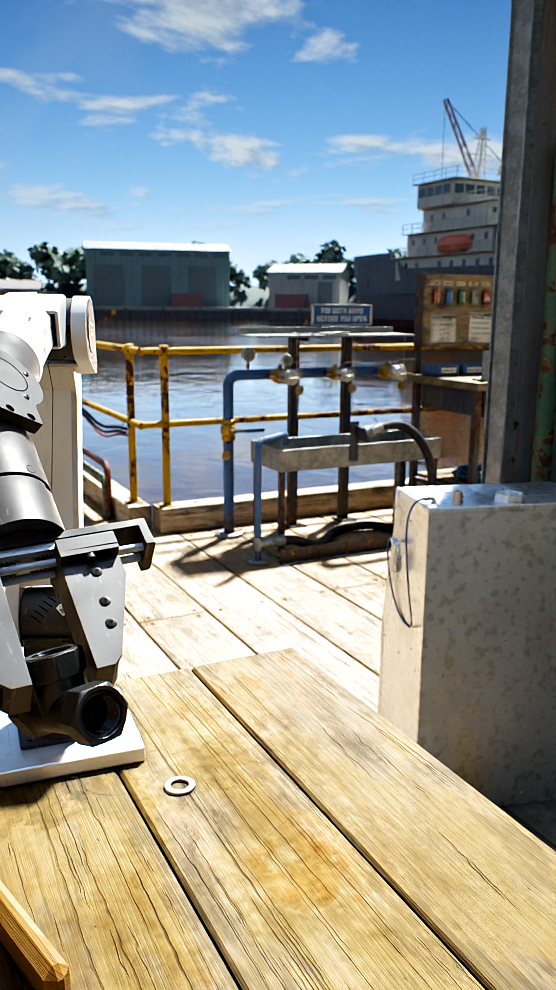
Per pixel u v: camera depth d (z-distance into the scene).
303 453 4.401
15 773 0.785
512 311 2.384
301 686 1.000
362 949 0.592
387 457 4.652
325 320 4.873
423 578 2.022
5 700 0.413
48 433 0.815
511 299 2.378
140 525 0.500
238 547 4.561
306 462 4.420
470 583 2.042
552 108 2.296
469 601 2.052
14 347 0.598
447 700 2.103
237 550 4.505
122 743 0.834
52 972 0.532
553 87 2.283
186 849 0.699
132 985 0.559
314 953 0.588
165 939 0.600
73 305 0.759
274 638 3.318
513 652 2.110
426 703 2.093
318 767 0.825
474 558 2.029
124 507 4.930
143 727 0.900
